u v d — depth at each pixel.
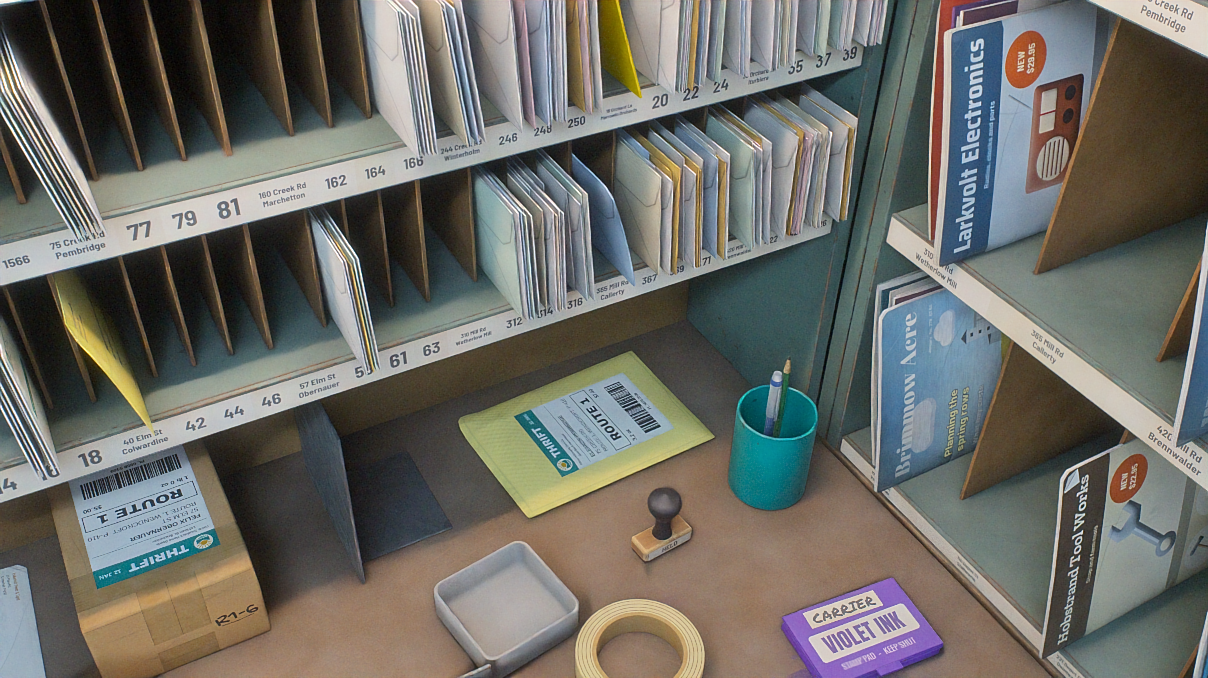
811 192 0.996
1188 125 0.936
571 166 0.913
